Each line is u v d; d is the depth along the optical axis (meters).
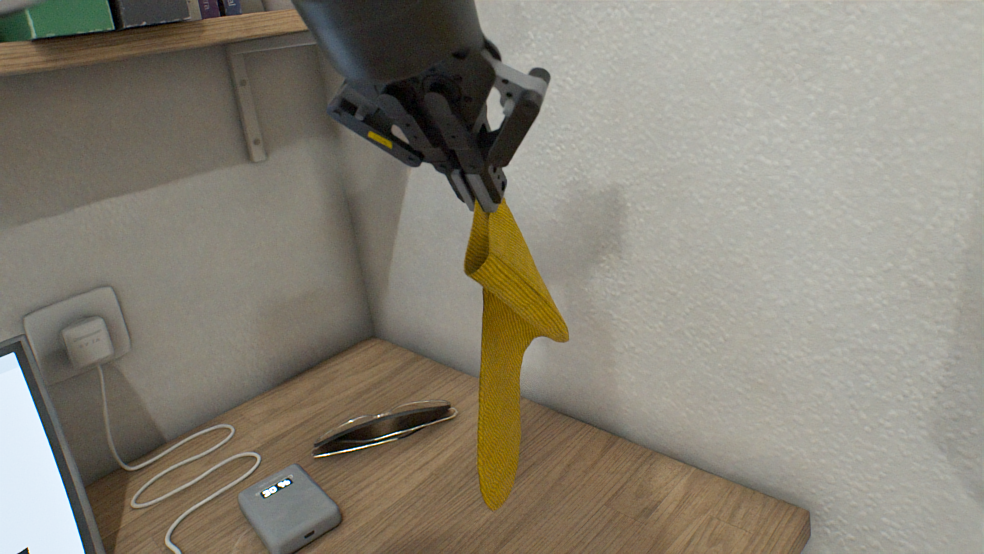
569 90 0.617
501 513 0.588
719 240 0.550
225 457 0.717
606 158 0.608
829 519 0.546
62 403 0.693
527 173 0.684
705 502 0.568
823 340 0.511
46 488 0.568
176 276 0.776
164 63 0.754
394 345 0.926
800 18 0.461
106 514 0.652
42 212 0.671
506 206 0.410
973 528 0.468
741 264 0.542
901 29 0.420
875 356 0.486
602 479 0.614
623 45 0.564
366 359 0.898
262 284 0.856
